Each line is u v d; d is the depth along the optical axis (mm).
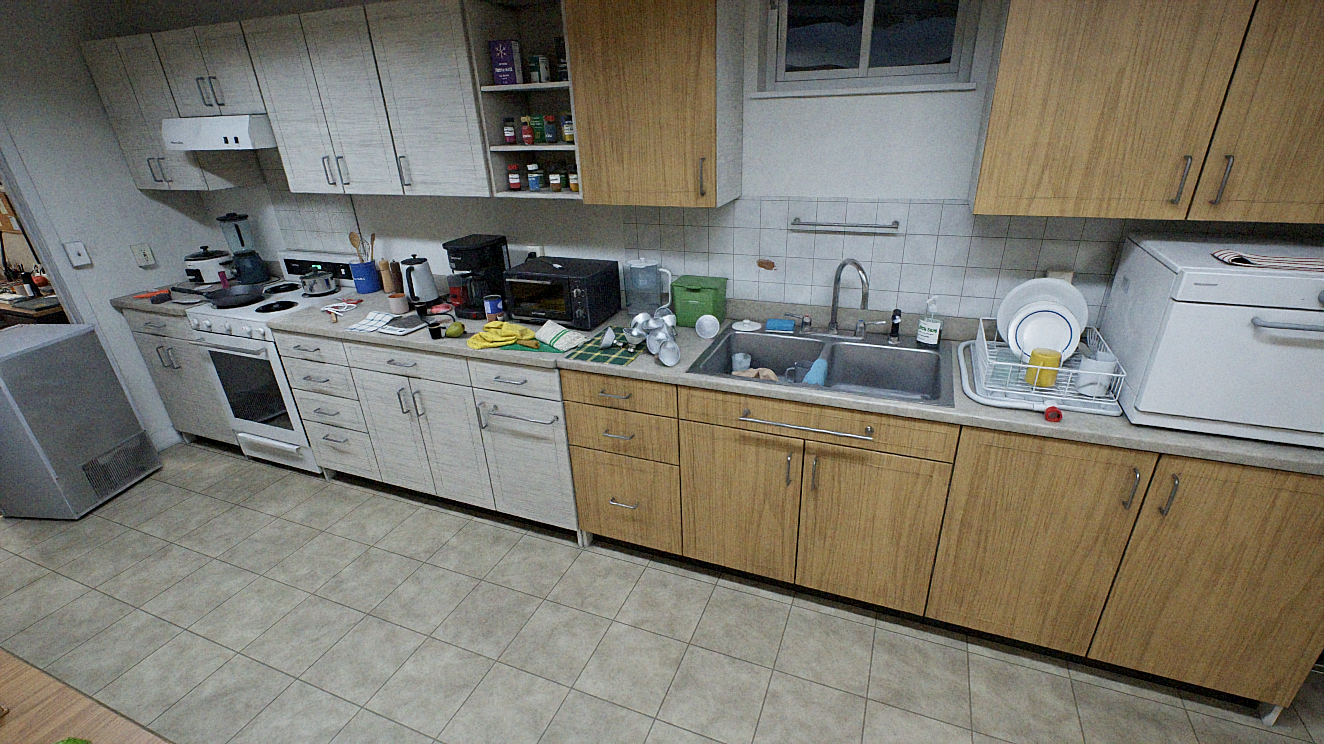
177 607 2370
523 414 2382
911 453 1832
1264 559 1575
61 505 2865
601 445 2305
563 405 2308
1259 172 1486
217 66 2640
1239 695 1750
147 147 3040
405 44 2241
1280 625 1627
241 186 3375
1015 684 1929
